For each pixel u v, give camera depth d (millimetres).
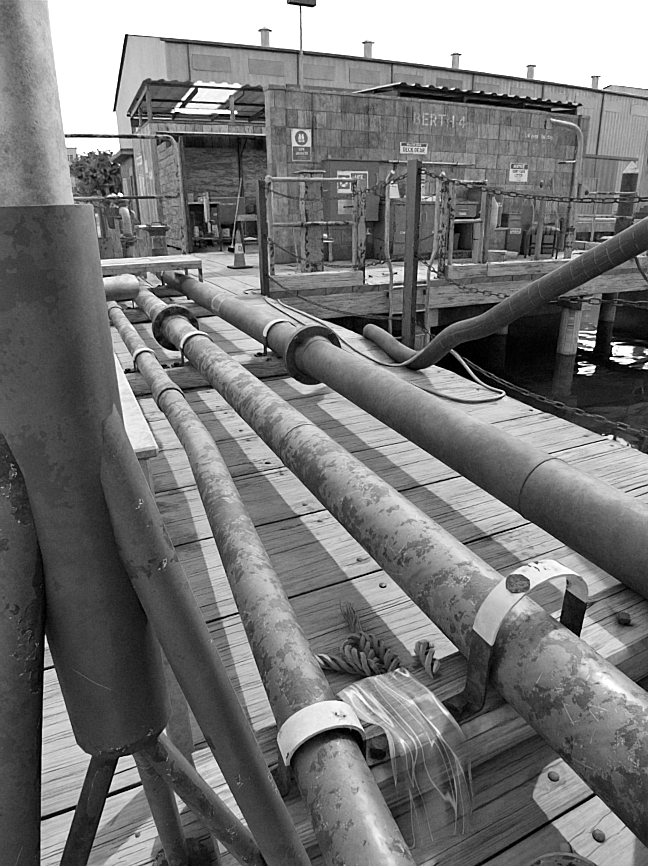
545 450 1954
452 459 1494
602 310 10204
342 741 687
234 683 1009
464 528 1489
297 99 7567
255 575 1000
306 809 652
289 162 7815
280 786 712
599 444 1997
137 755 428
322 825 605
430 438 1576
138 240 6866
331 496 1266
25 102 207
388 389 1816
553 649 756
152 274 7194
